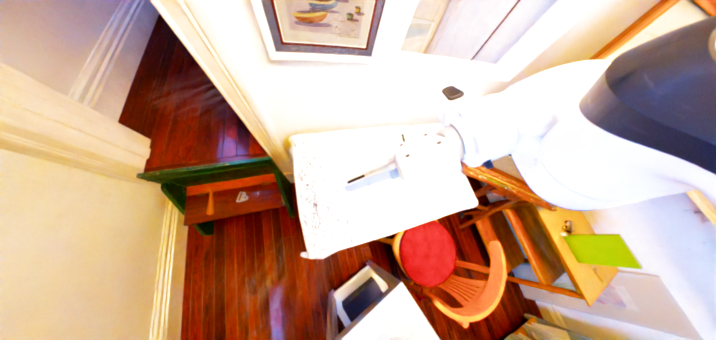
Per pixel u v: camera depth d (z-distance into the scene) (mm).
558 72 164
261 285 1062
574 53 779
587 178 122
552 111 159
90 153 548
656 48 79
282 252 1170
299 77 540
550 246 1173
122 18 841
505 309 1405
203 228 1014
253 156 870
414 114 955
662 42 79
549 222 980
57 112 466
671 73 71
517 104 168
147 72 898
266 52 438
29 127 416
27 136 427
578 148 118
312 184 666
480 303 672
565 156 131
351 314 930
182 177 802
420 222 721
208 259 1040
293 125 761
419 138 246
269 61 463
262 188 1050
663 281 849
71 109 504
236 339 925
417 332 617
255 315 992
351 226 641
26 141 432
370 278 1098
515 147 182
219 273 1027
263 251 1142
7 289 421
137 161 691
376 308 618
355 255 1288
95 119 564
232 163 826
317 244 584
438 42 1361
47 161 535
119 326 642
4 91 379
